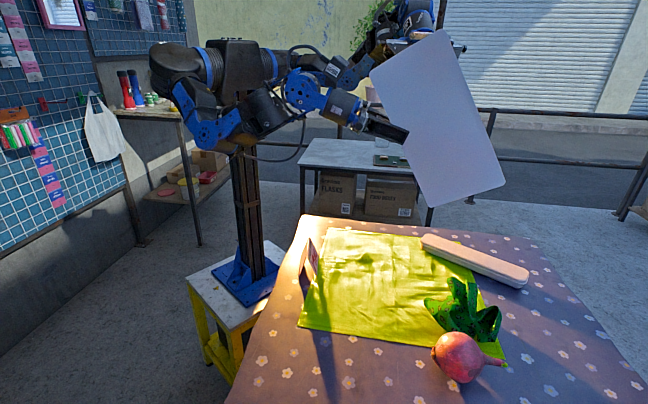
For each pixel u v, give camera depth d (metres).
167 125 2.320
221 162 2.506
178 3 2.115
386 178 2.304
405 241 0.844
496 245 0.837
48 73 1.392
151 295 1.695
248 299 1.024
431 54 0.486
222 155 2.515
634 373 0.513
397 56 0.506
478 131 0.499
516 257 0.791
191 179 1.903
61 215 1.513
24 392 1.218
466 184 0.538
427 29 0.592
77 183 1.582
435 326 0.589
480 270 0.718
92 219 1.745
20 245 1.351
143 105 1.856
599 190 3.089
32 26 1.310
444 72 0.491
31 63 1.310
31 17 1.303
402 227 0.911
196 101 0.643
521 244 0.844
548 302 0.652
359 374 0.501
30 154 1.345
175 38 2.247
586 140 4.790
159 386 1.249
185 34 2.371
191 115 0.640
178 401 1.199
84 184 1.622
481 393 0.478
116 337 1.451
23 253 1.400
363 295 0.659
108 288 1.736
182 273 1.860
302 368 0.509
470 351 0.465
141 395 1.216
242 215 0.986
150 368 1.317
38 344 1.410
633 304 1.705
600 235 2.334
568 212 2.654
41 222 1.421
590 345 0.559
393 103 0.538
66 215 1.538
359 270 0.732
